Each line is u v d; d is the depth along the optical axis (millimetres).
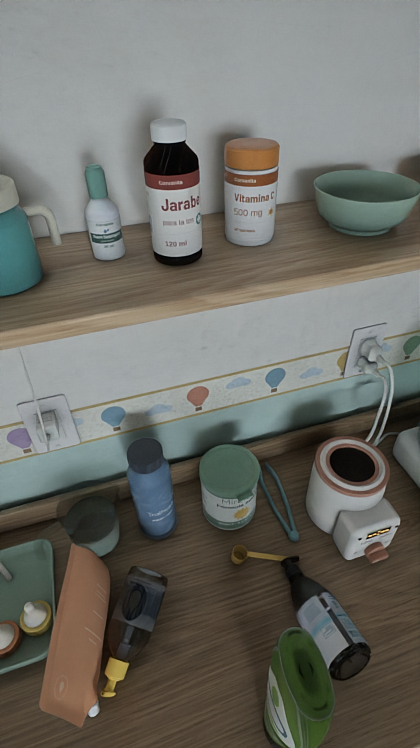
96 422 722
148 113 466
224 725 565
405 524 778
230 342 706
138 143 481
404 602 676
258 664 617
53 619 648
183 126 374
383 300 757
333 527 744
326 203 477
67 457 752
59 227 510
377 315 776
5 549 734
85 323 376
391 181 523
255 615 666
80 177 484
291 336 741
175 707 581
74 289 411
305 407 878
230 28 442
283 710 429
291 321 719
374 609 670
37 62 411
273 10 444
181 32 431
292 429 911
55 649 523
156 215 412
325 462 719
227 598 686
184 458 857
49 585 702
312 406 883
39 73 416
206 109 481
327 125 535
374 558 694
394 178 520
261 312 687
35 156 458
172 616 668
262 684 598
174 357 688
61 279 427
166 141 374
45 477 766
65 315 376
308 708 391
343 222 476
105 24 409
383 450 908
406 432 846
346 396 898
